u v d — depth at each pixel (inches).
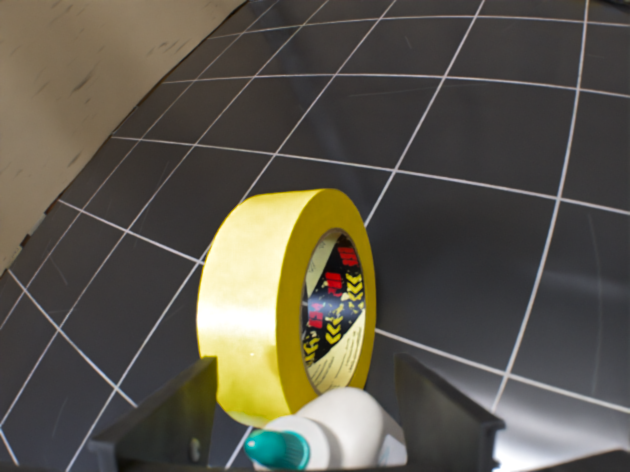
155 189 17.06
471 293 9.33
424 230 10.88
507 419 7.38
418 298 9.78
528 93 12.45
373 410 5.04
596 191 9.50
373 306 9.58
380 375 8.99
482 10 16.54
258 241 6.23
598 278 8.24
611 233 8.69
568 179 10.05
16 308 16.31
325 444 4.26
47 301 15.54
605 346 7.34
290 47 20.52
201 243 13.84
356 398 5.16
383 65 16.34
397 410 8.37
